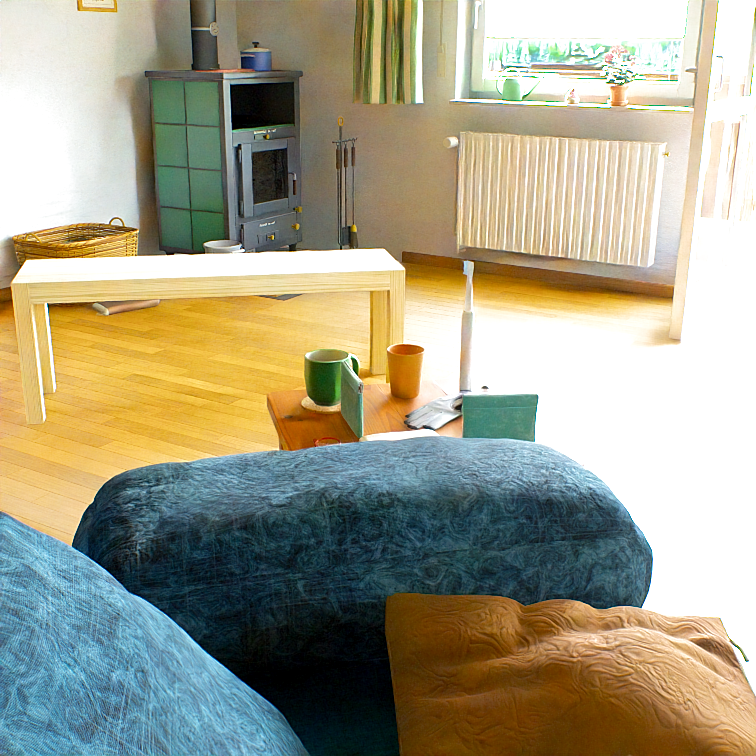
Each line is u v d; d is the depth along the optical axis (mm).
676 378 3526
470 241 5002
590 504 1121
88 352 3761
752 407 3247
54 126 4574
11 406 3195
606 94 4667
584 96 4779
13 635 600
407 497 1075
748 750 844
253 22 5471
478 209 4924
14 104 4365
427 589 1048
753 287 4886
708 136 3737
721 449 2904
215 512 1065
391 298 3148
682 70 4461
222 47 5466
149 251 5252
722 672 990
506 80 4808
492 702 884
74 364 3619
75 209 4767
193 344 3873
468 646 954
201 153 4797
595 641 938
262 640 1030
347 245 5554
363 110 5263
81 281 2937
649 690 872
